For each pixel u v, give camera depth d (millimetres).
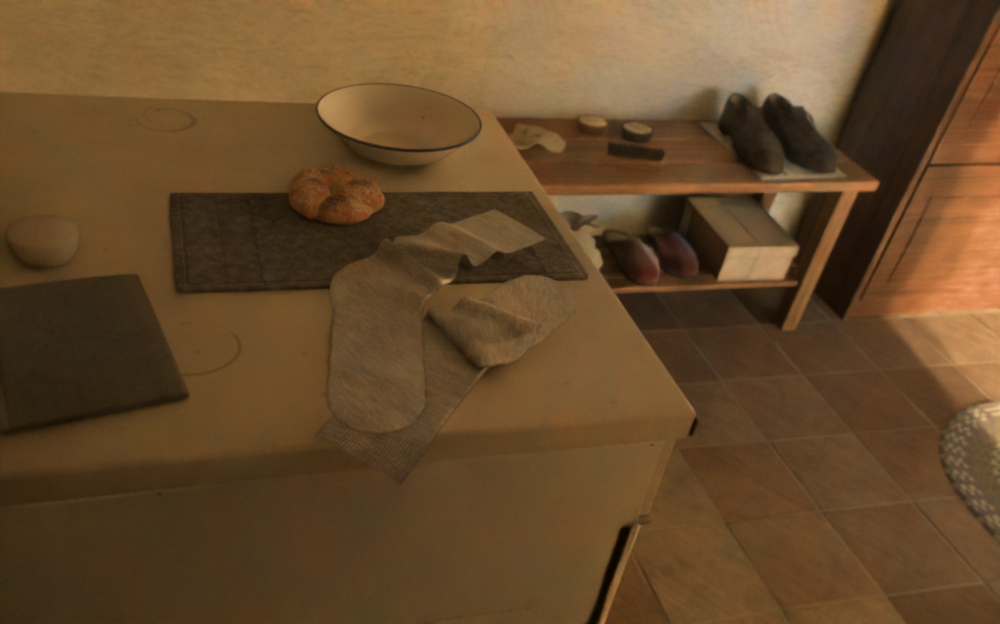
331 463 686
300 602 779
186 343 743
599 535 835
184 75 1941
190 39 1901
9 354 693
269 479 683
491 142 1126
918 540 1875
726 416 2101
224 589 743
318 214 900
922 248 2390
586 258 938
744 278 2300
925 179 2251
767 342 2362
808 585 1737
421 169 1043
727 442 2030
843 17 2279
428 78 2085
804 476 1976
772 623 1656
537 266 905
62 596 698
